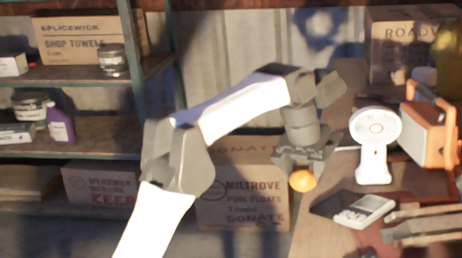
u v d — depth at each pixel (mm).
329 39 2793
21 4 2782
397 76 1953
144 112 2352
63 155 2545
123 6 2140
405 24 1863
